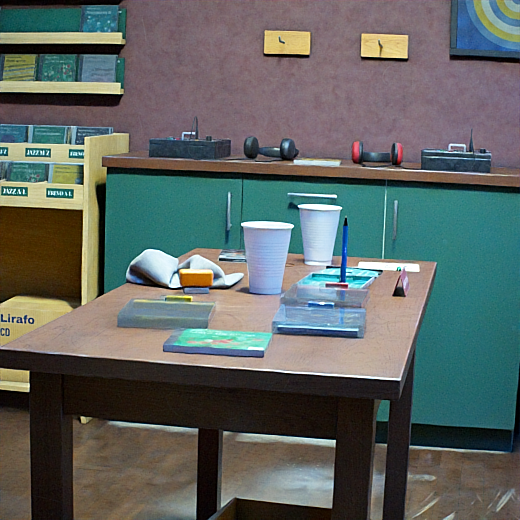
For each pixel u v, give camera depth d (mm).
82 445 3775
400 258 3771
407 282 2316
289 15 4180
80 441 3818
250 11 4204
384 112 4161
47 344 1701
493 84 4078
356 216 3781
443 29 4086
